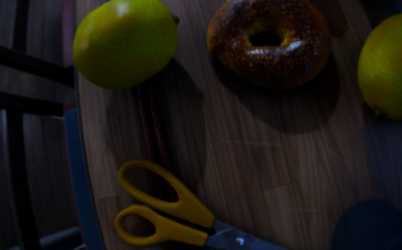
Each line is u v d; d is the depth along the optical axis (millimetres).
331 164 184
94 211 216
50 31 1163
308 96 195
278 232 184
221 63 213
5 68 1207
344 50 194
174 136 212
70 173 511
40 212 1013
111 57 160
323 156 186
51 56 1130
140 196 190
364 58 151
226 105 207
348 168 180
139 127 219
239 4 191
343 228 173
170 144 211
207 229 195
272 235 184
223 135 204
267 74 180
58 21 1161
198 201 188
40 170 1043
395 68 127
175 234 182
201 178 202
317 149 188
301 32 174
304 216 182
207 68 215
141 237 192
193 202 186
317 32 171
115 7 158
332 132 187
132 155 216
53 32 1156
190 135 209
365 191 174
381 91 140
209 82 213
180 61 221
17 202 380
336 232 174
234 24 191
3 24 1288
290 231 182
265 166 194
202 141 206
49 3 1206
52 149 1044
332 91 192
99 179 219
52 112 523
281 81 180
